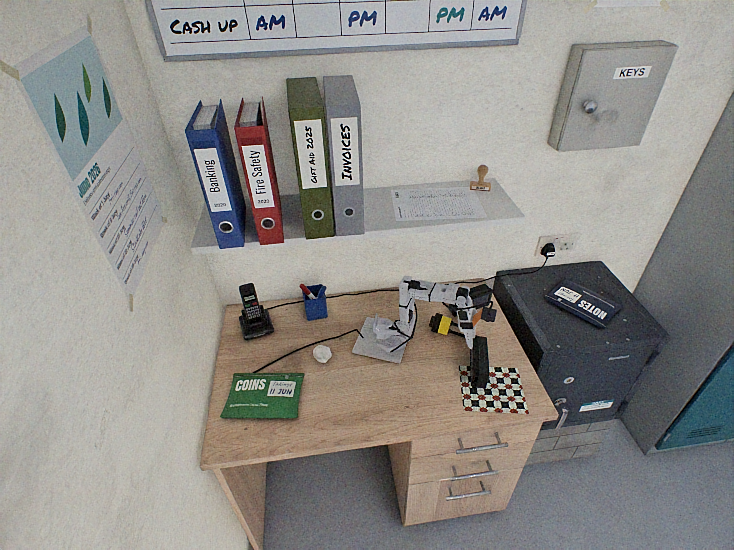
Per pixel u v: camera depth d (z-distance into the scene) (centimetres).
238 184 114.4
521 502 169.3
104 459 68.3
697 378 152.2
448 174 133.0
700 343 149.5
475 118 122.9
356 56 108.2
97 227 73.3
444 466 132.5
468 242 151.0
